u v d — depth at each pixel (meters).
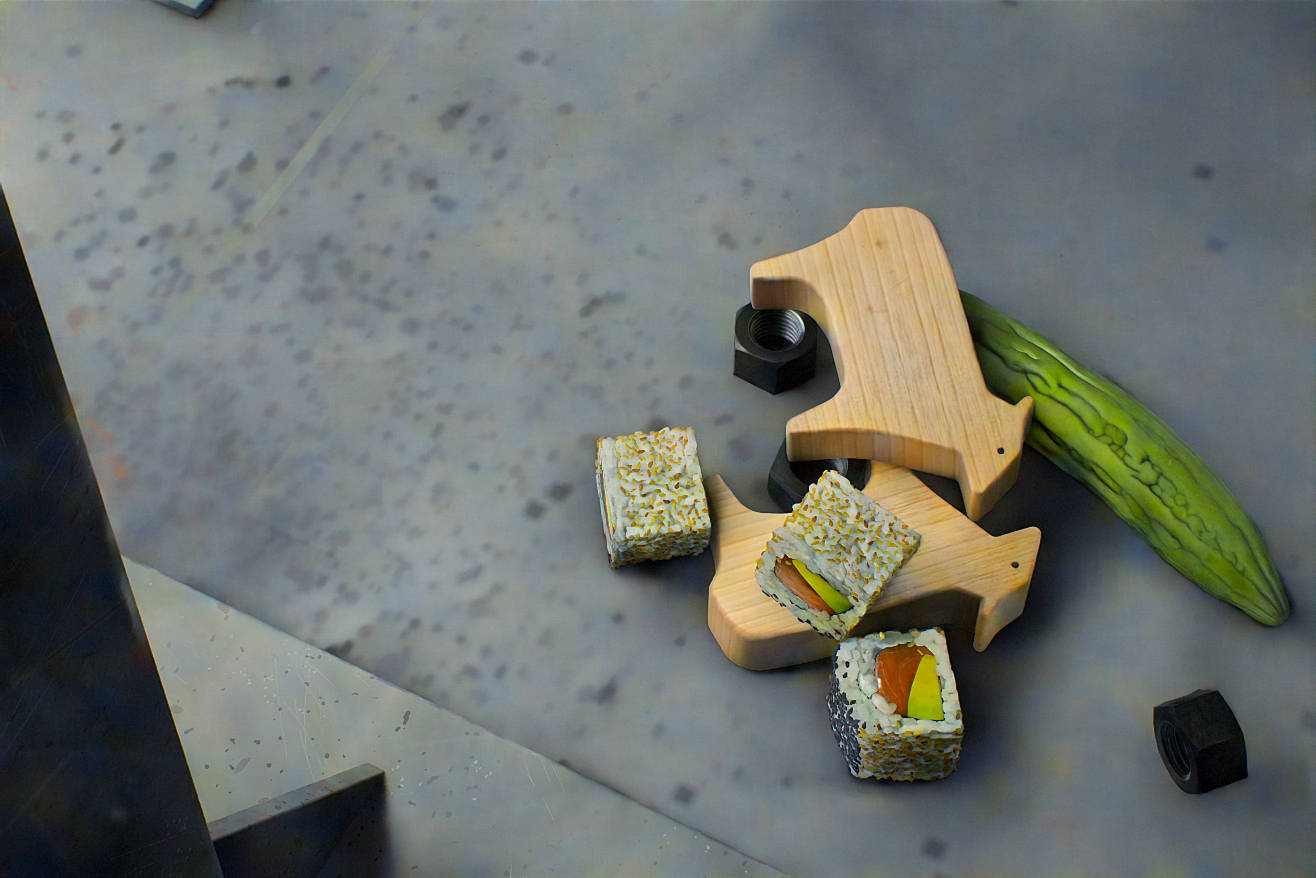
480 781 0.860
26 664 0.478
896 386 0.905
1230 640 0.909
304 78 1.055
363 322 0.986
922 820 0.870
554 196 1.021
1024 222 1.013
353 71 1.057
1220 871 0.860
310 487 0.944
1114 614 0.915
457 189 1.023
